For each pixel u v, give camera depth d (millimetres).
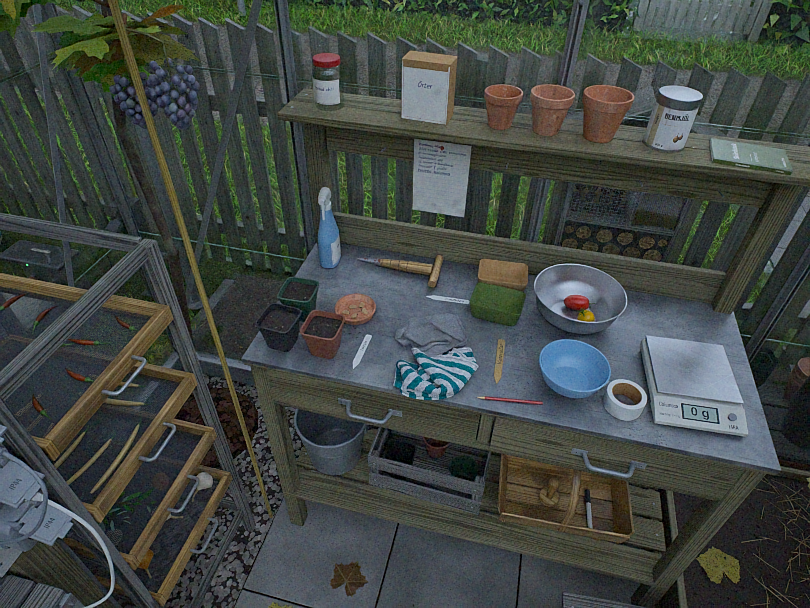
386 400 1287
